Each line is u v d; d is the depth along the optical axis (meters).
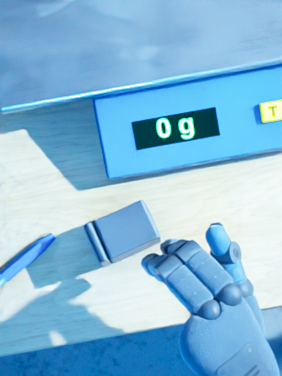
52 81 0.718
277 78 0.728
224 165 0.757
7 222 0.757
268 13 0.721
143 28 0.723
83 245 0.751
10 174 0.763
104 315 0.741
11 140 0.768
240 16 0.721
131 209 0.714
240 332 0.632
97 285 0.745
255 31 0.719
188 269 0.643
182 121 0.731
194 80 0.728
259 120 0.733
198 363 0.628
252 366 0.638
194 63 0.716
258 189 0.753
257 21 0.720
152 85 0.717
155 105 0.729
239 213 0.750
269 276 0.740
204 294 0.630
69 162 0.763
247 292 0.656
